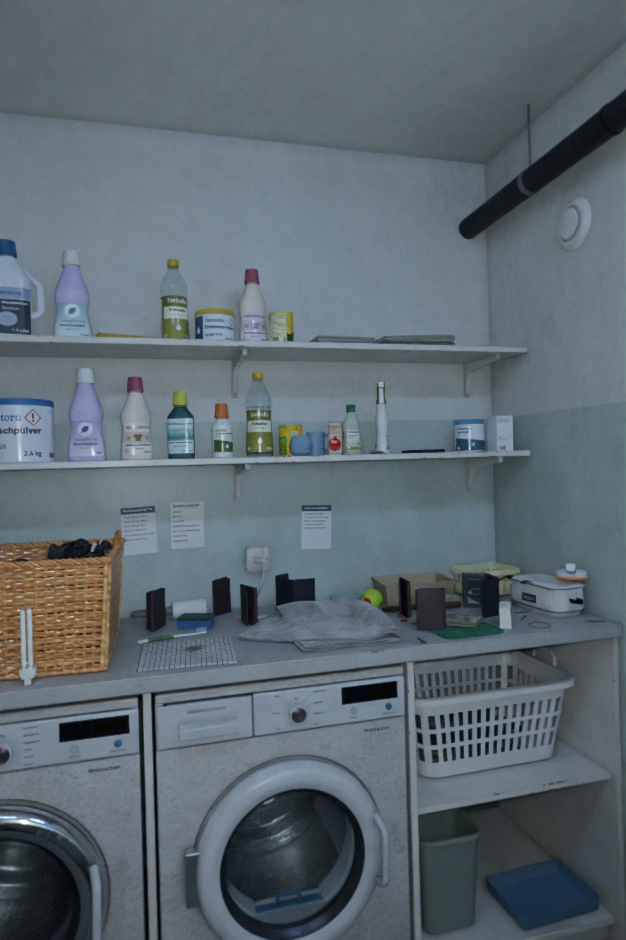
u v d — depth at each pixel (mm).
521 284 2152
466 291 2331
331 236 2196
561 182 1939
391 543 2246
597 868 1836
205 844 1417
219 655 1521
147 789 1422
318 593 2174
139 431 1865
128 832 1411
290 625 1752
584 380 1863
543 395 2052
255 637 1667
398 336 2050
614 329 1742
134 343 1779
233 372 2074
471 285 2337
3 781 1345
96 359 1990
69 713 1379
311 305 2175
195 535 2065
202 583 2071
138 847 1416
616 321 1734
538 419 2081
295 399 2158
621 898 1752
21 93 1831
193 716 1446
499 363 2294
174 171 2058
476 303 2342
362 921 1554
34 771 1361
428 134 2126
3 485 1917
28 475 1936
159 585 2035
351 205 2216
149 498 2029
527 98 1929
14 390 1927
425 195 2291
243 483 2109
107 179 2003
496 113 2008
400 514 2256
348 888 1516
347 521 2203
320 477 2179
